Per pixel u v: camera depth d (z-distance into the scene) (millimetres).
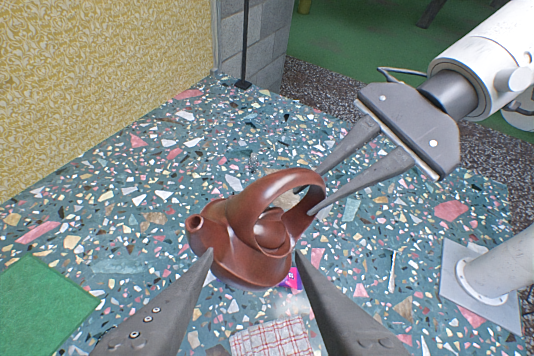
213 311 580
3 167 655
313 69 3179
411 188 896
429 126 241
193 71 1118
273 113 1086
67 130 755
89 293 573
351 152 282
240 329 563
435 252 743
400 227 785
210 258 180
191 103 1066
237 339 544
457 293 663
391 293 652
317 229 748
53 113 702
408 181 917
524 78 205
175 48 975
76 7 642
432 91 241
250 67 1636
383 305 631
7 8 537
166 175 812
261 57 1703
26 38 584
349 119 2580
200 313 575
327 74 3137
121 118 900
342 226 764
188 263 643
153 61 913
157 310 104
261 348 532
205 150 901
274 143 966
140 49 848
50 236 647
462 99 235
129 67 841
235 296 606
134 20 787
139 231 682
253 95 1156
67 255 622
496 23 226
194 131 958
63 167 787
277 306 602
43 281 578
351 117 2607
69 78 699
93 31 700
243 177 842
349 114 2637
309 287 144
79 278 593
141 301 577
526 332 1446
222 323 567
